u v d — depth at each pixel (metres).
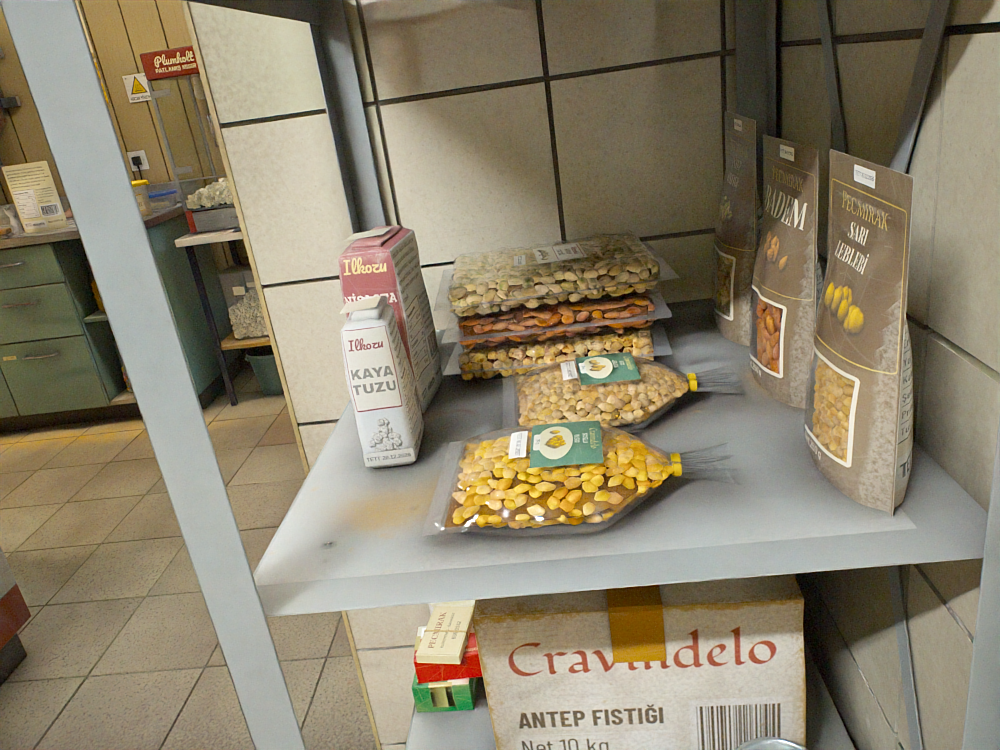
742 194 0.745
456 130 0.908
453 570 0.501
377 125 0.910
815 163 0.564
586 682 0.718
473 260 0.848
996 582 0.441
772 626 0.679
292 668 1.783
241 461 2.863
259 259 0.979
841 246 0.514
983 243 0.473
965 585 0.544
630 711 0.727
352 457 0.676
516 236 0.952
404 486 0.614
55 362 3.281
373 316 0.601
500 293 0.744
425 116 0.904
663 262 0.956
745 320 0.779
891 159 0.586
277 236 0.966
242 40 0.882
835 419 0.517
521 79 0.886
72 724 1.714
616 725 0.735
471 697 0.903
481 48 0.873
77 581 2.256
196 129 3.423
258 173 0.938
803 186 0.595
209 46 0.886
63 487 2.869
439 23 0.865
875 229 0.467
